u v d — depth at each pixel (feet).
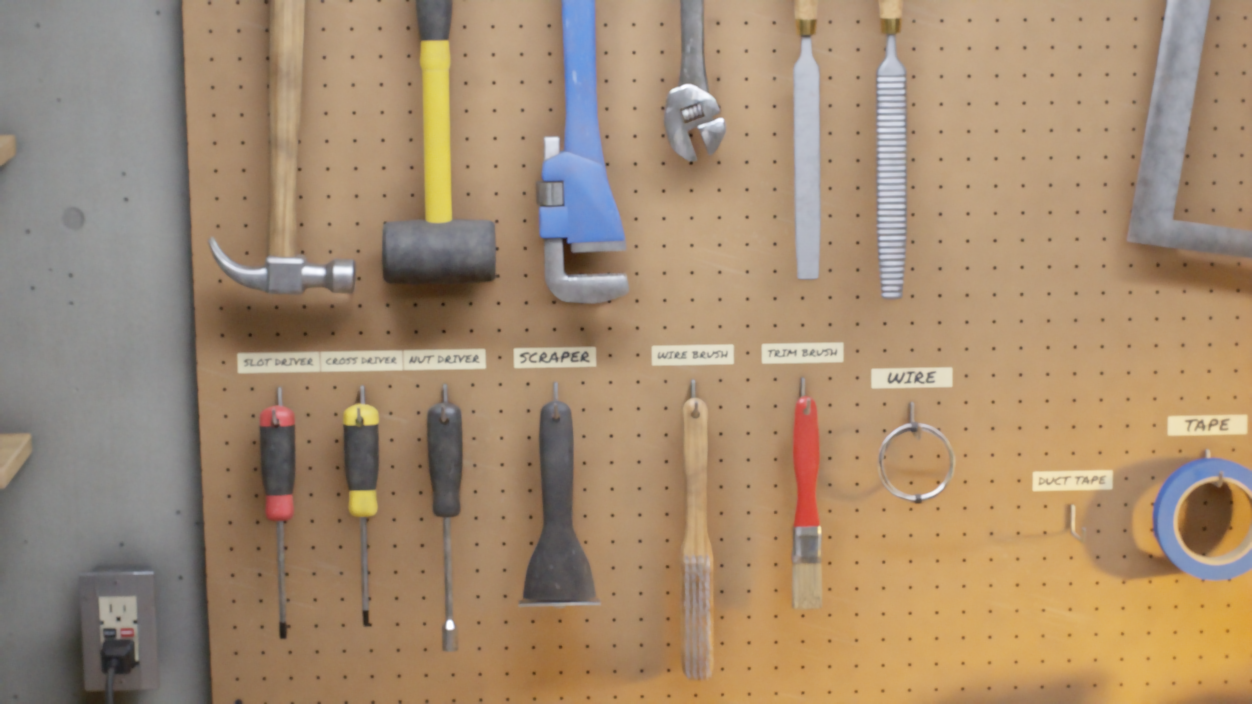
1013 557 8.811
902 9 8.339
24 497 8.721
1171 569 8.842
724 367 8.653
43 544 8.753
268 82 8.424
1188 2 8.383
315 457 8.651
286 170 8.307
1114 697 8.915
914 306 8.643
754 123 8.513
